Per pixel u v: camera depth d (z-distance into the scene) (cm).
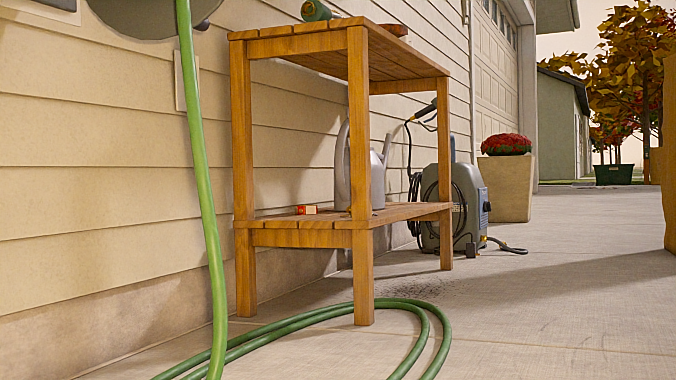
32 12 104.8
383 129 275.4
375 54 179.4
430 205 203.8
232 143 156.9
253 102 172.0
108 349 122.5
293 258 196.6
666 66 261.5
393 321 149.1
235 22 163.7
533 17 906.4
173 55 139.5
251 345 125.7
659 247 274.1
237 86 155.9
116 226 122.1
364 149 143.8
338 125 227.6
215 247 80.4
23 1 103.3
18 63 102.6
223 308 79.8
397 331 139.6
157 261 133.5
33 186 105.1
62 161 110.2
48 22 108.0
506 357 118.2
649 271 211.8
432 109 295.8
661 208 529.5
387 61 191.0
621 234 331.1
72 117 113.1
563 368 110.9
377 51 175.1
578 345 125.1
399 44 168.1
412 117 300.9
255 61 173.4
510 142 419.4
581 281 196.0
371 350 125.1
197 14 97.7
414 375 109.0
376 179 183.2
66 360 112.9
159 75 135.6
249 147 157.5
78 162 113.6
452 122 405.8
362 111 143.7
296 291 190.9
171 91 139.0
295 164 194.5
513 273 214.3
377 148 268.1
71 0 111.0
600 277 202.4
